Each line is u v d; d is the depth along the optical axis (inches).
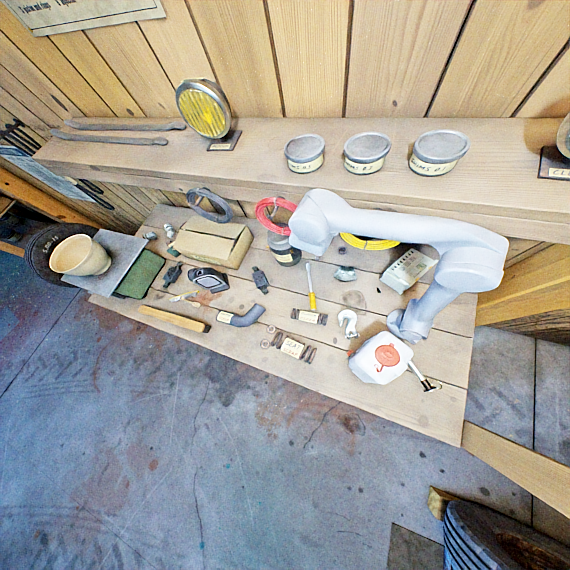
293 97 18.51
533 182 12.88
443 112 16.16
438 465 45.49
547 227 13.09
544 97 13.75
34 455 63.13
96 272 30.27
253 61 16.95
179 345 67.86
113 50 19.66
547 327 43.55
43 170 50.26
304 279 32.09
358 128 17.68
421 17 12.35
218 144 20.25
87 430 62.97
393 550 41.85
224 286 33.71
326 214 12.26
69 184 53.29
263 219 20.98
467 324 25.65
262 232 37.10
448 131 13.74
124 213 61.46
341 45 14.51
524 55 12.46
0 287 95.65
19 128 34.71
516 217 13.14
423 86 15.13
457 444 21.68
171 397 61.98
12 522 57.23
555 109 14.10
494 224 14.13
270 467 51.00
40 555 53.08
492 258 10.32
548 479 13.58
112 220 71.91
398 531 42.71
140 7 15.96
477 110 15.43
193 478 53.15
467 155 14.55
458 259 10.88
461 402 22.91
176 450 56.33
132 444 59.03
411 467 46.19
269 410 55.76
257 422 55.22
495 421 46.45
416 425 22.89
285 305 31.06
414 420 23.09
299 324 29.58
